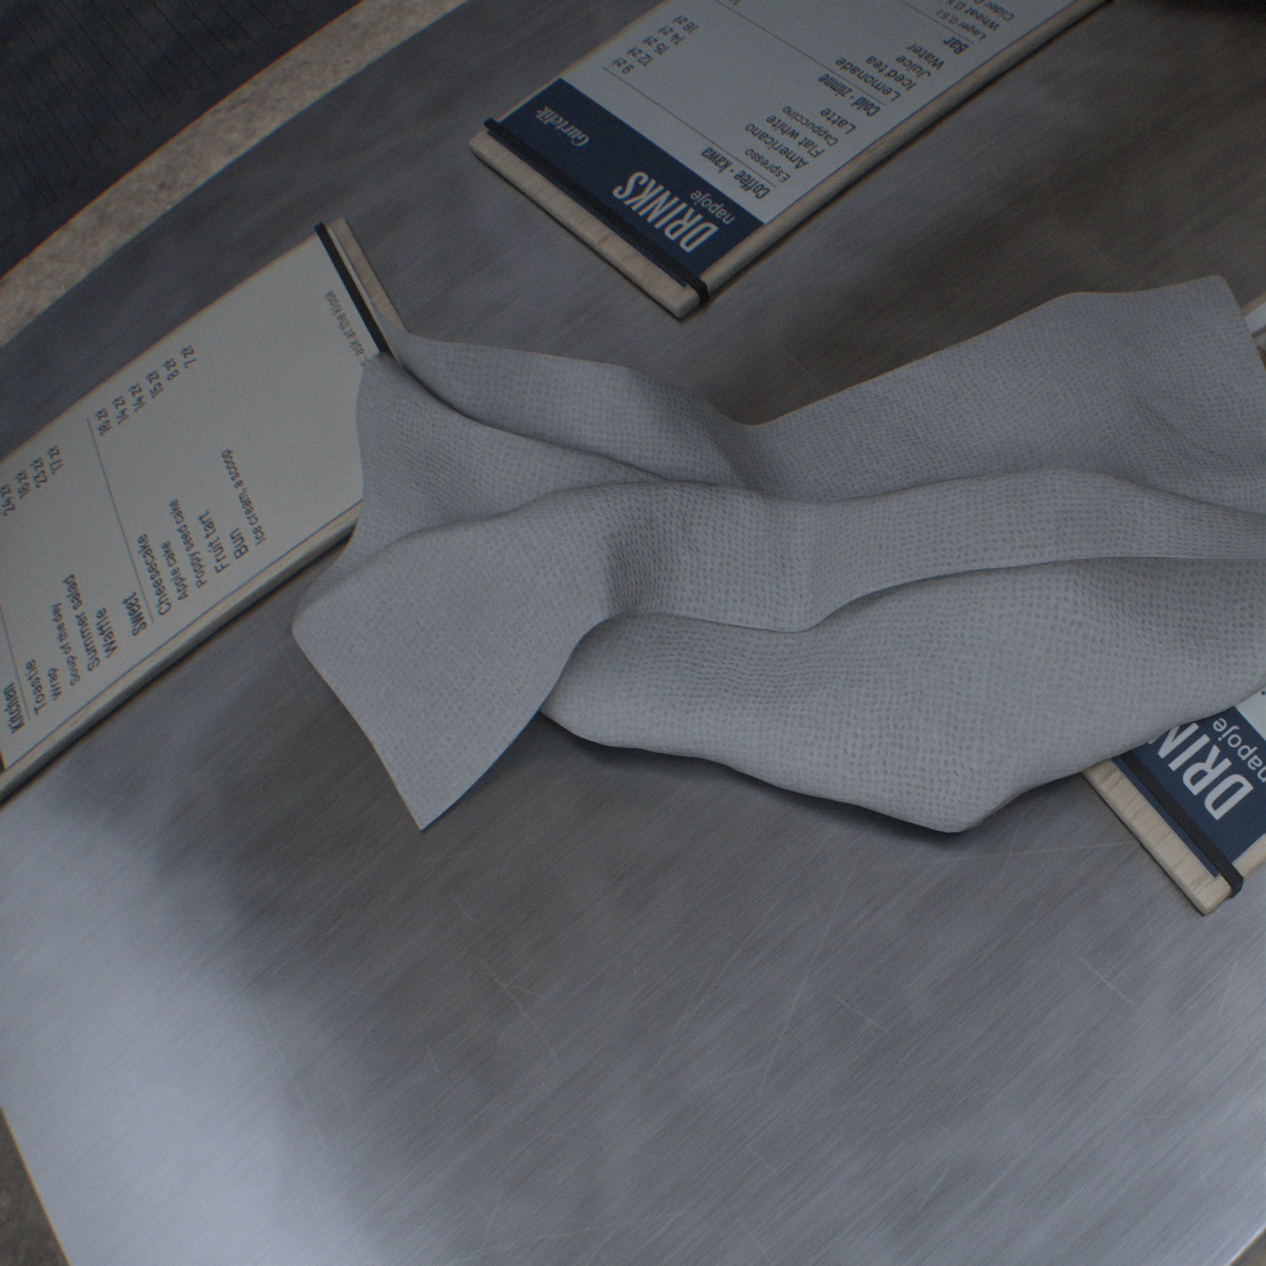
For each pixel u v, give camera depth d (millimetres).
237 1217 419
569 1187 424
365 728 476
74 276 937
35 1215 676
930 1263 415
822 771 456
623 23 621
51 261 946
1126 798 462
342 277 554
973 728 445
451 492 476
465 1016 444
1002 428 518
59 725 478
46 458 526
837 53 596
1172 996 445
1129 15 615
